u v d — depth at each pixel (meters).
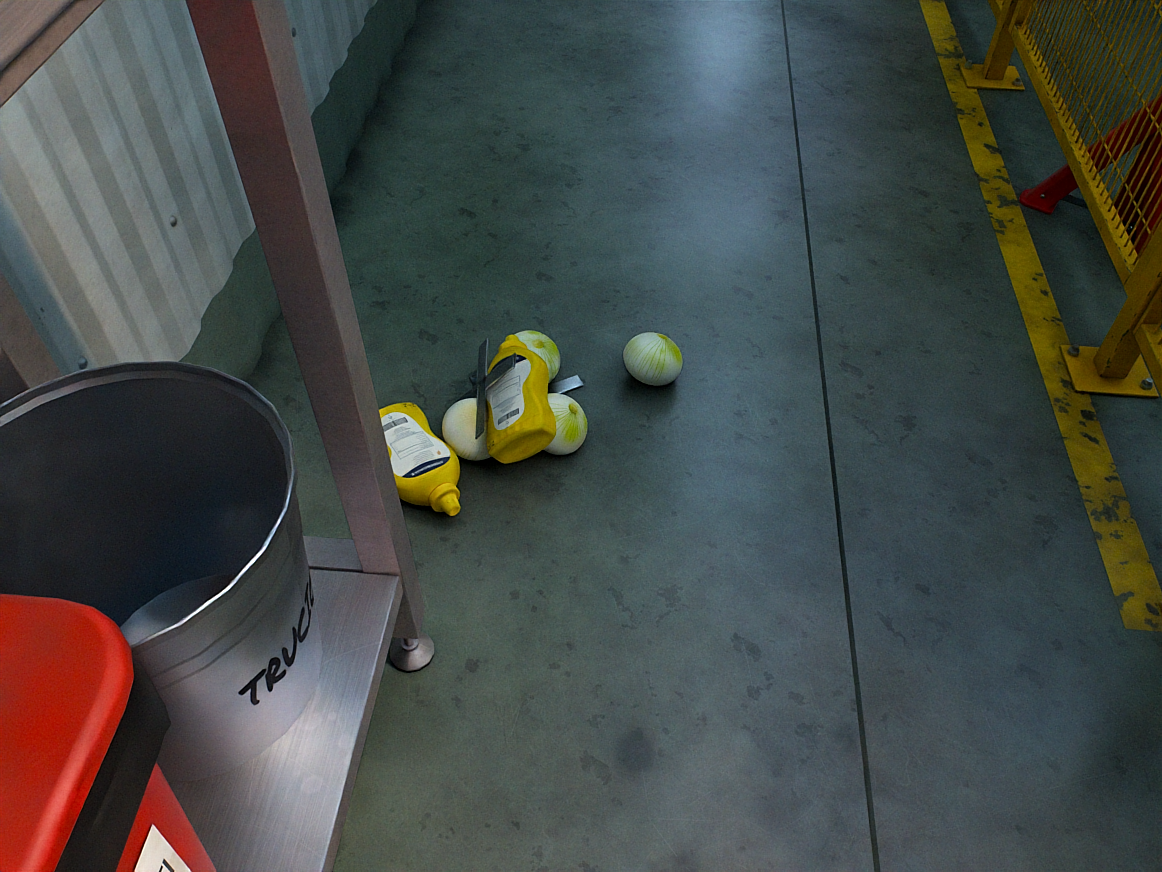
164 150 1.111
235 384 0.746
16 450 0.741
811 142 1.838
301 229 0.622
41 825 0.399
